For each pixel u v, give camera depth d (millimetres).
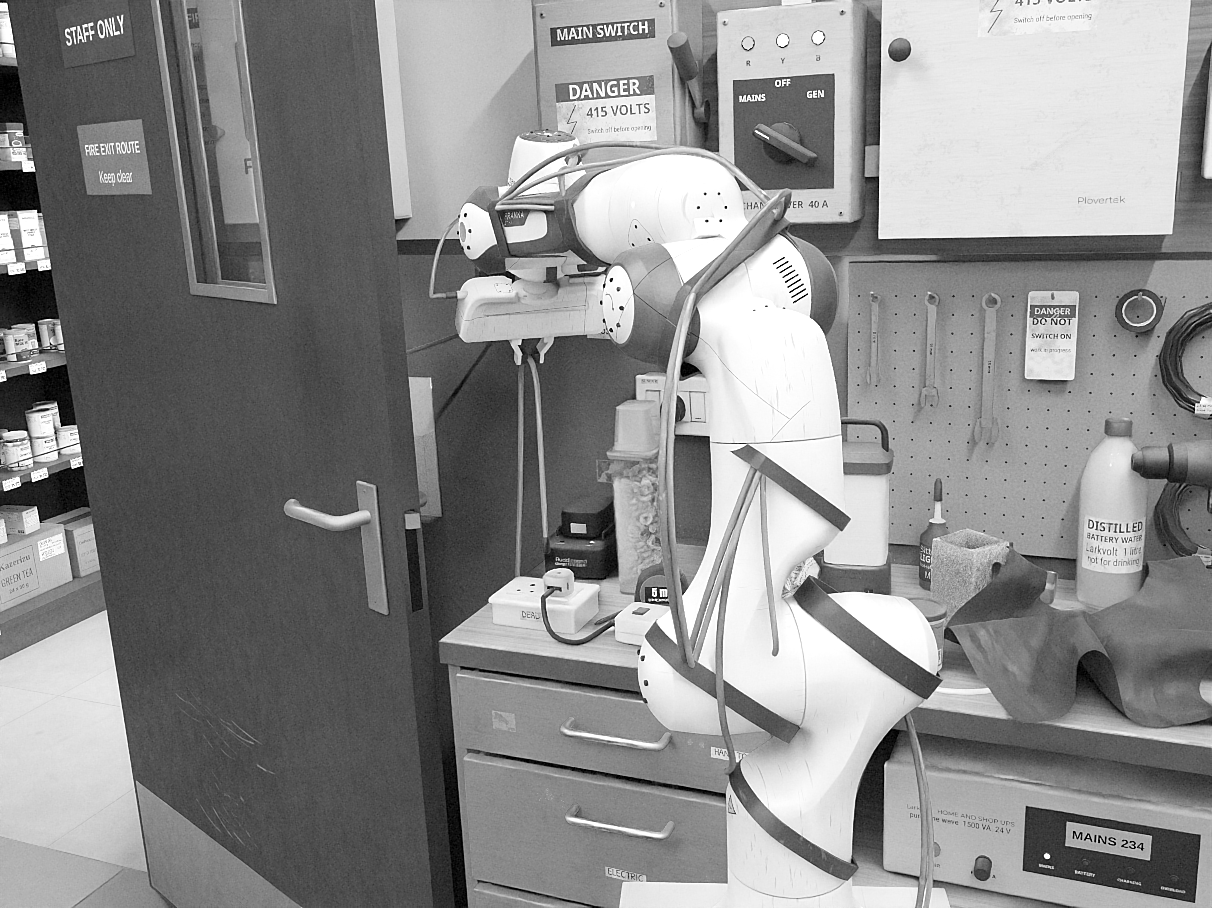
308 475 1654
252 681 1920
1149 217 1384
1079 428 1563
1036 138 1410
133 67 1765
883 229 1504
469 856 1615
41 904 2447
